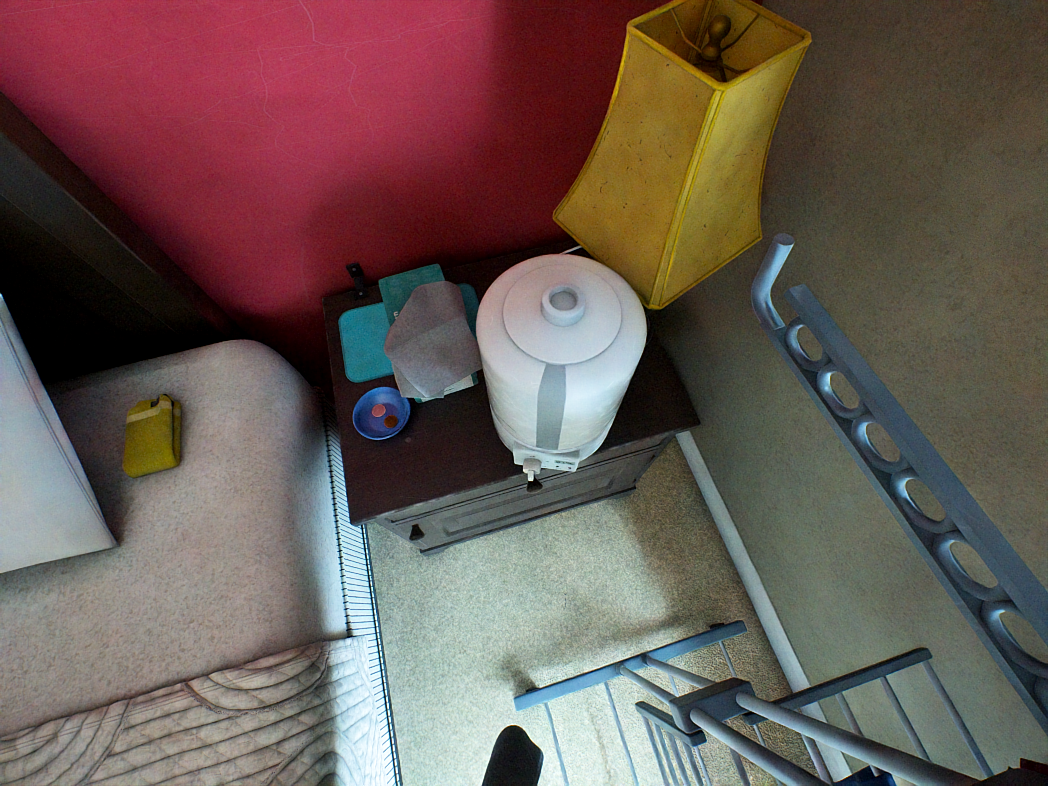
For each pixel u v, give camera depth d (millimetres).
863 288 665
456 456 797
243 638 620
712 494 1281
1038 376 489
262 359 821
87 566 661
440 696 1137
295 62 604
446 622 1207
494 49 658
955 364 568
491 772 529
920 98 529
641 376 859
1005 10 439
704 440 1268
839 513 832
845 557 846
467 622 1206
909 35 523
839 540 850
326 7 563
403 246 928
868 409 228
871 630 830
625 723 1110
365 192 798
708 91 417
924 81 521
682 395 842
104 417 761
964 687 674
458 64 661
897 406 217
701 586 1237
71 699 592
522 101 736
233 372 794
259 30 564
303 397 901
